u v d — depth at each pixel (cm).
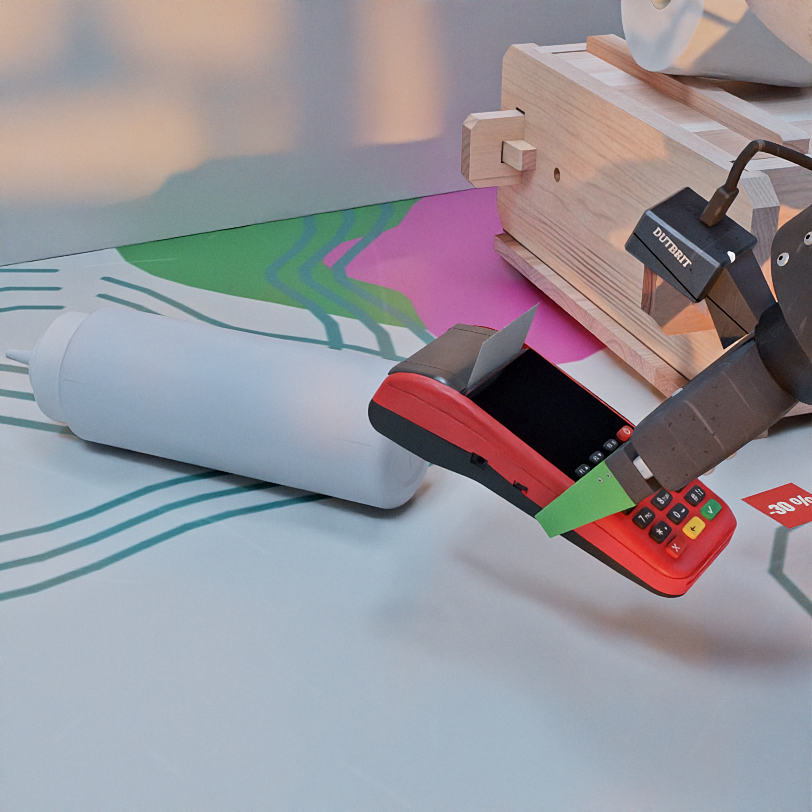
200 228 139.0
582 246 120.0
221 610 88.8
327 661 84.8
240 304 125.9
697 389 73.3
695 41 108.4
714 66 111.1
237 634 86.9
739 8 107.6
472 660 85.1
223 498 99.6
